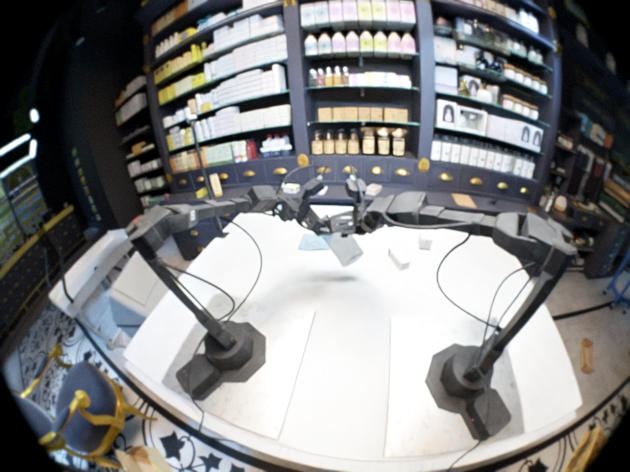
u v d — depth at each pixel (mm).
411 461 249
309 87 1126
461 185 1280
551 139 798
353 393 419
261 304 663
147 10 560
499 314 527
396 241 938
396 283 722
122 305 598
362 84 1072
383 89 1258
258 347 519
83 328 1096
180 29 907
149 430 605
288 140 1582
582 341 637
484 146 1097
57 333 879
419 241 875
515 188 1147
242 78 1137
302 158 1404
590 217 878
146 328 557
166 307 653
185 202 1567
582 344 631
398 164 1322
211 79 1170
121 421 430
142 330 546
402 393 390
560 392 210
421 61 861
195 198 1594
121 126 1554
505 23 456
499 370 362
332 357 511
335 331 582
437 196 1284
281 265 849
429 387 381
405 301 650
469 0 480
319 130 1407
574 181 1051
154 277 822
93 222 3479
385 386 424
